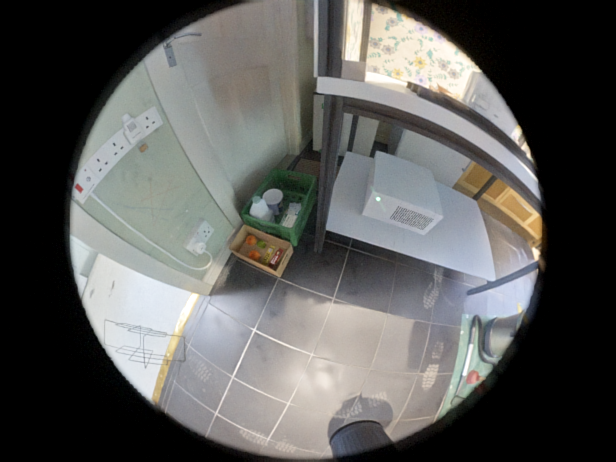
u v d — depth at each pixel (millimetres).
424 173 658
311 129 1468
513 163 119
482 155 166
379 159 699
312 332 646
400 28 262
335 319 677
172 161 378
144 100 192
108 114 118
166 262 456
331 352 590
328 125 276
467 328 535
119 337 459
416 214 573
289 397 461
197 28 182
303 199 1057
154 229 384
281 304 721
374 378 495
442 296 679
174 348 536
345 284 769
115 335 453
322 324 666
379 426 301
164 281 440
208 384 457
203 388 437
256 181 1077
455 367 418
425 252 603
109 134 147
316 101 948
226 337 617
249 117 742
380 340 603
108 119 125
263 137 954
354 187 814
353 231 671
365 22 292
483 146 147
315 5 76
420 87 148
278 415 397
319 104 962
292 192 1093
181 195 462
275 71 710
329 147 328
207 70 360
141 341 503
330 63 168
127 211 273
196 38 218
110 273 718
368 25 300
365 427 301
